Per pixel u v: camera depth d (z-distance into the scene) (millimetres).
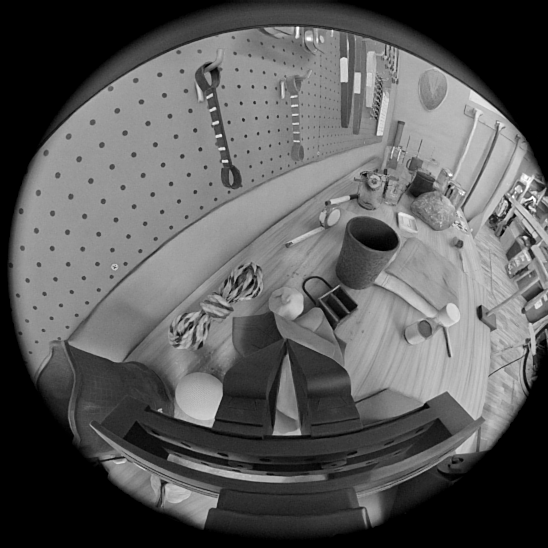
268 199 336
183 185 161
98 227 98
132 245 141
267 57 110
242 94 136
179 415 141
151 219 149
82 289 98
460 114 438
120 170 93
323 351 176
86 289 103
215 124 124
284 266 297
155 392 123
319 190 502
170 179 144
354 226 223
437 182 619
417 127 778
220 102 126
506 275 1131
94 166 69
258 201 315
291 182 366
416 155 934
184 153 139
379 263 185
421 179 422
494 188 565
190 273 264
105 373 78
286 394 127
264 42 88
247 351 188
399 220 364
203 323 207
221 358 198
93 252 102
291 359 108
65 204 59
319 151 344
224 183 178
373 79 251
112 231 114
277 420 129
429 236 342
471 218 886
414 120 751
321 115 269
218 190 206
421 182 427
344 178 568
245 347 195
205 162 166
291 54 123
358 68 184
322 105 251
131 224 130
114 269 130
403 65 431
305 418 56
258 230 364
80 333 112
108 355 160
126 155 90
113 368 94
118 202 107
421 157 928
